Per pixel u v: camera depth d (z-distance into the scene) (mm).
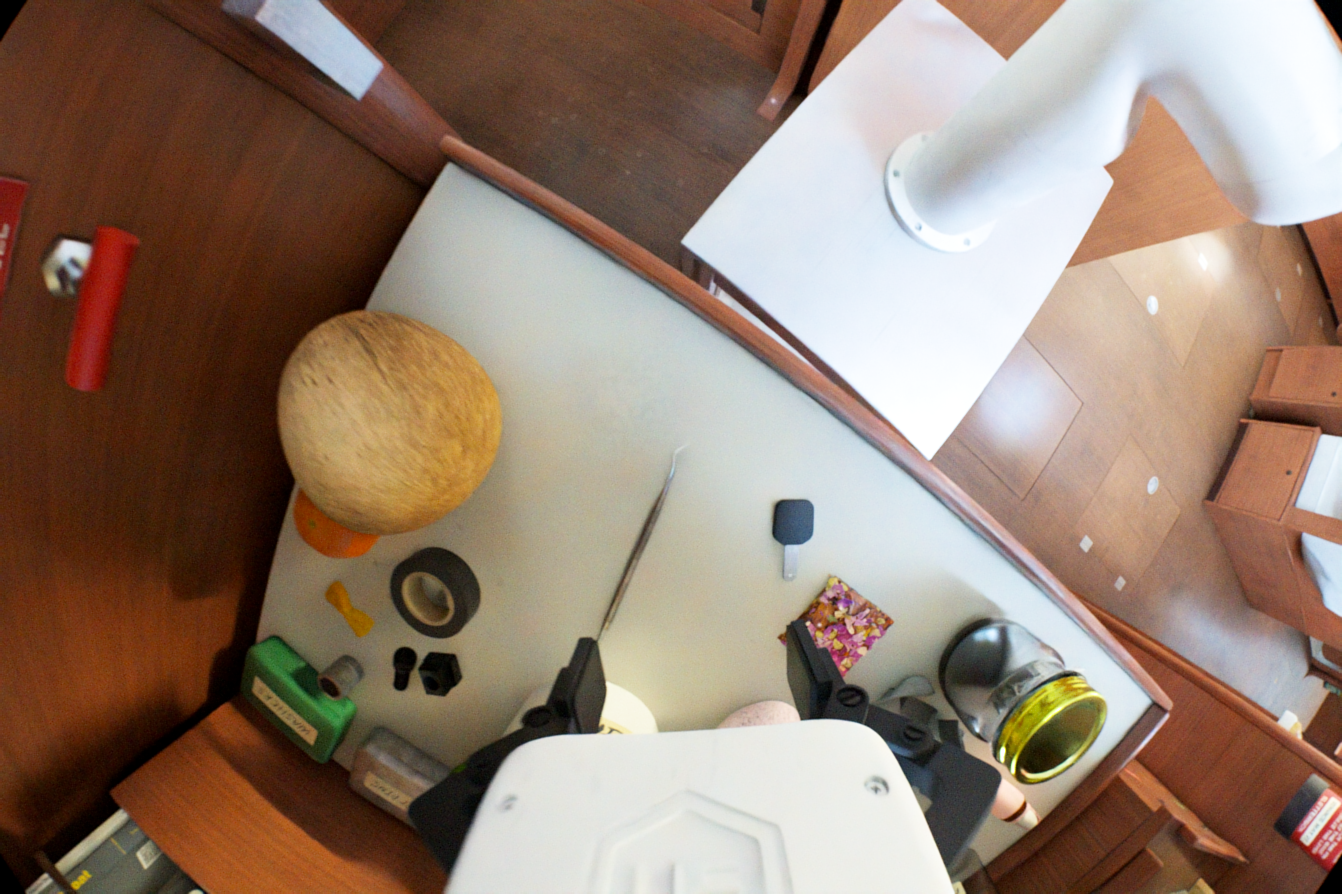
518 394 238
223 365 178
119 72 56
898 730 99
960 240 323
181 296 134
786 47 818
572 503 247
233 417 202
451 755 290
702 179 993
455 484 176
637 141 981
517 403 239
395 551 259
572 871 57
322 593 269
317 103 134
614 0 903
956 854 61
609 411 237
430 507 170
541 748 89
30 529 87
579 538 251
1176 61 80
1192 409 1005
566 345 232
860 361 356
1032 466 1074
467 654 270
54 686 104
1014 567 244
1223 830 289
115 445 128
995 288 337
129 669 169
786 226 339
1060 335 1005
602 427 239
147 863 136
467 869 57
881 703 243
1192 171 360
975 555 243
